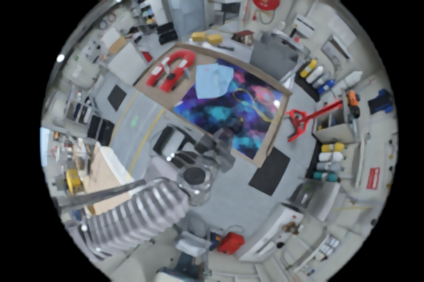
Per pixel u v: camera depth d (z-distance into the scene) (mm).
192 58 588
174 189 157
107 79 1645
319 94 1550
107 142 1267
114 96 1519
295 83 1664
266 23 1025
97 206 979
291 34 902
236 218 1227
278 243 847
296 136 1373
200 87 578
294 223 931
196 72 601
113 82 1607
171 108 557
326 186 695
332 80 1032
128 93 1532
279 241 912
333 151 949
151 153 1357
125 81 1272
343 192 523
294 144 1438
